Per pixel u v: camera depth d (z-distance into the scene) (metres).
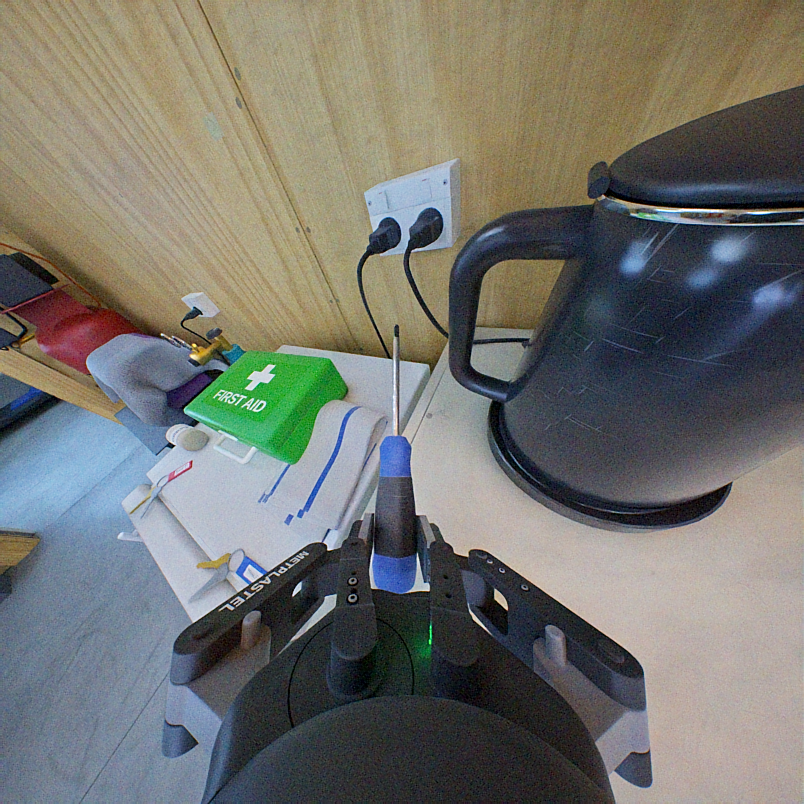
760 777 0.110
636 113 0.183
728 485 0.162
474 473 0.237
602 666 0.058
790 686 0.122
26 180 0.733
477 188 0.261
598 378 0.115
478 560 0.101
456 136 0.237
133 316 1.544
